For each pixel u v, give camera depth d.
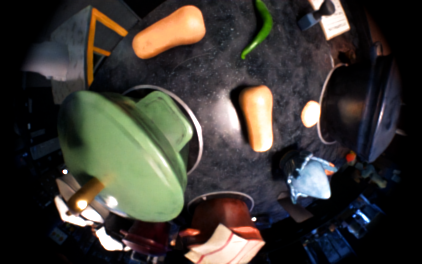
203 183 0.256
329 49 0.127
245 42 0.143
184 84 0.171
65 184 0.130
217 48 0.148
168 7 0.116
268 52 0.147
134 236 0.236
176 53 0.151
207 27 0.134
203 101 0.182
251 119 0.150
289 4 0.102
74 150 0.057
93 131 0.058
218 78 0.168
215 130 0.202
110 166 0.063
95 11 0.143
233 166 0.235
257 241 0.154
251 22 0.127
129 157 0.068
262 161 0.231
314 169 0.137
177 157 0.108
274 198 0.297
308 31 0.120
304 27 0.109
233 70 0.162
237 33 0.137
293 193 0.161
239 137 0.207
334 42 0.117
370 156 0.082
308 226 0.845
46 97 0.394
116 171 0.065
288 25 0.122
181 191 0.092
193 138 0.207
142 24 0.125
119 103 0.069
